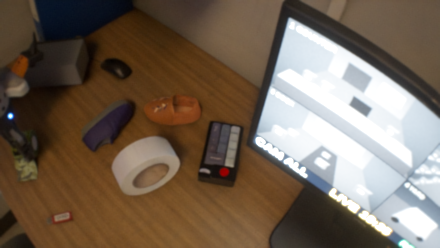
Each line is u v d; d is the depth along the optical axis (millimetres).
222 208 634
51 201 614
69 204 614
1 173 633
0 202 1142
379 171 400
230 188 658
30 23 826
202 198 643
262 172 681
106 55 834
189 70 819
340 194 485
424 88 287
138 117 735
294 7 335
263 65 750
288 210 626
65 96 755
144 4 922
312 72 375
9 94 516
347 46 321
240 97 783
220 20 753
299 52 369
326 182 490
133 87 780
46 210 602
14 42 818
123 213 615
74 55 699
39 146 678
